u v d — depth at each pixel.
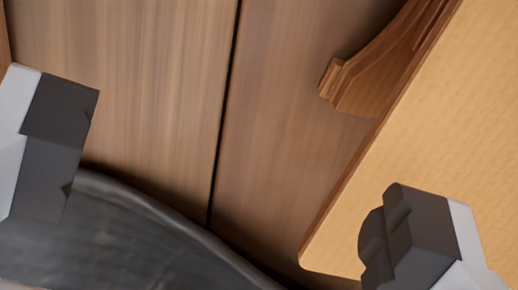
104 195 0.249
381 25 0.221
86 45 0.219
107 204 0.256
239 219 0.273
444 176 0.175
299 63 0.229
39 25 0.213
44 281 0.274
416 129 0.164
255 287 0.283
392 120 0.162
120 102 0.234
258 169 0.257
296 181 0.262
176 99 0.234
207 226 0.278
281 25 0.219
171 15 0.214
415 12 0.206
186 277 0.289
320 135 0.249
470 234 0.127
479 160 0.172
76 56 0.221
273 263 0.291
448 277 0.122
